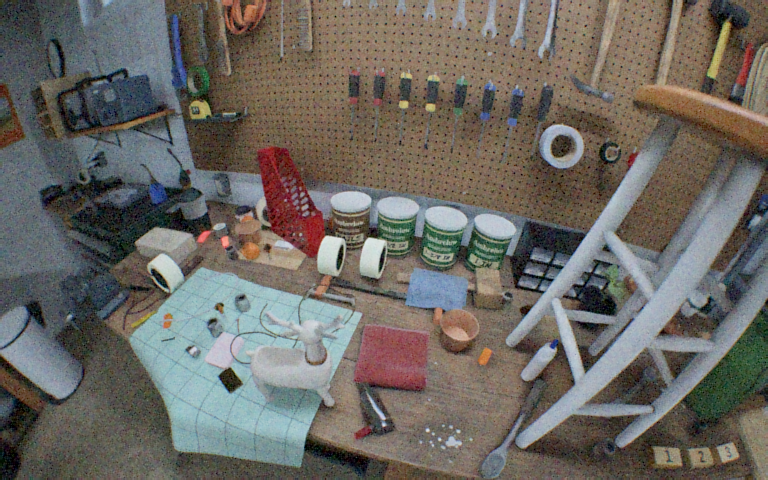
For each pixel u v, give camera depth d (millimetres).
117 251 861
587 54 508
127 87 709
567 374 572
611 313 616
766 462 250
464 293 762
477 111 694
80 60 838
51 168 1147
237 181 1095
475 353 627
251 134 914
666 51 397
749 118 105
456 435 471
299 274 818
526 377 553
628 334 269
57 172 1199
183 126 980
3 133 749
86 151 1263
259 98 820
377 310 724
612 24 410
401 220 815
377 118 738
